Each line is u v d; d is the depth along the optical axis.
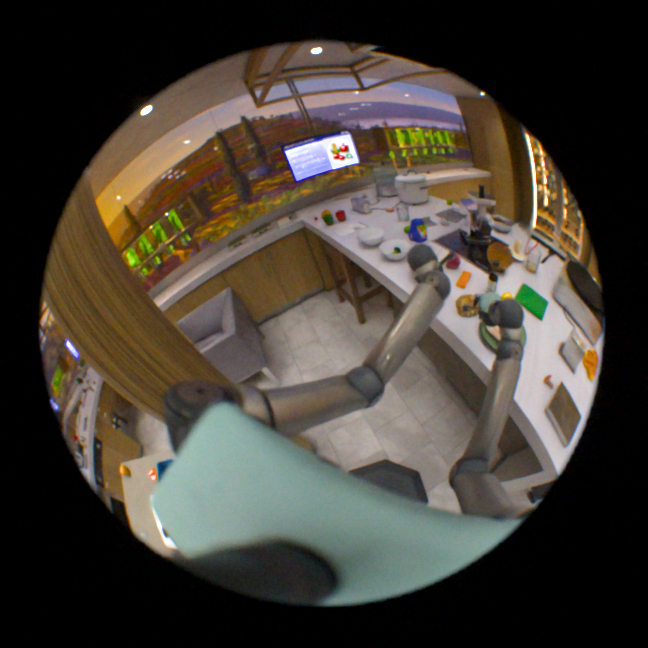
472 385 1.064
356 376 0.450
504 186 2.073
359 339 1.942
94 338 0.275
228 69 0.426
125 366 0.359
